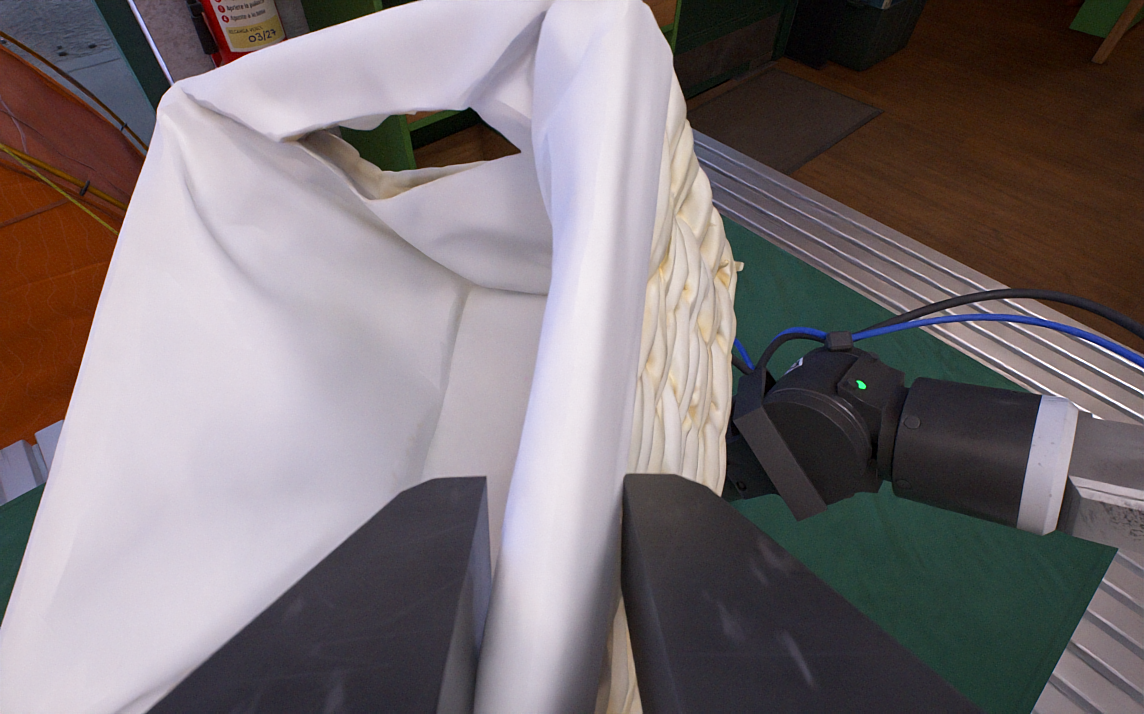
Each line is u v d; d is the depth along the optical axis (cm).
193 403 17.6
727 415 21.0
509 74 13.5
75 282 75.6
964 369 59.2
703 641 7.2
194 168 18.0
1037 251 190.9
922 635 43.0
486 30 12.5
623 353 10.7
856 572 46.0
